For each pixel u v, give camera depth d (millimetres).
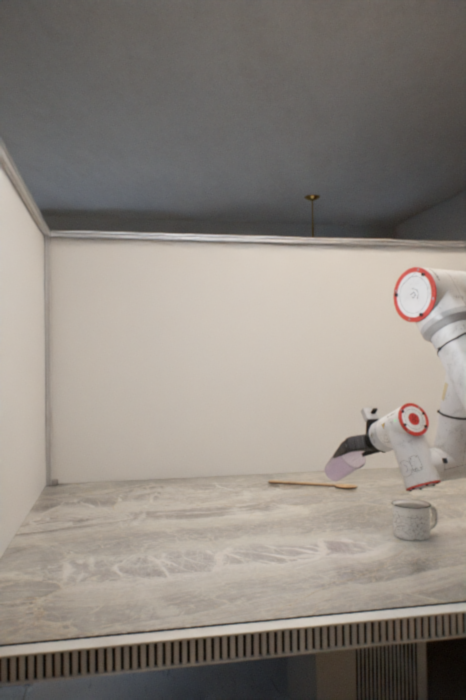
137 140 3451
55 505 1762
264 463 2222
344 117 3167
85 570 1197
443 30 2348
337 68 2639
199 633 916
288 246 2258
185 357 2177
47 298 2078
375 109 3073
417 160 3859
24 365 1627
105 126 3243
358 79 2745
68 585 1116
